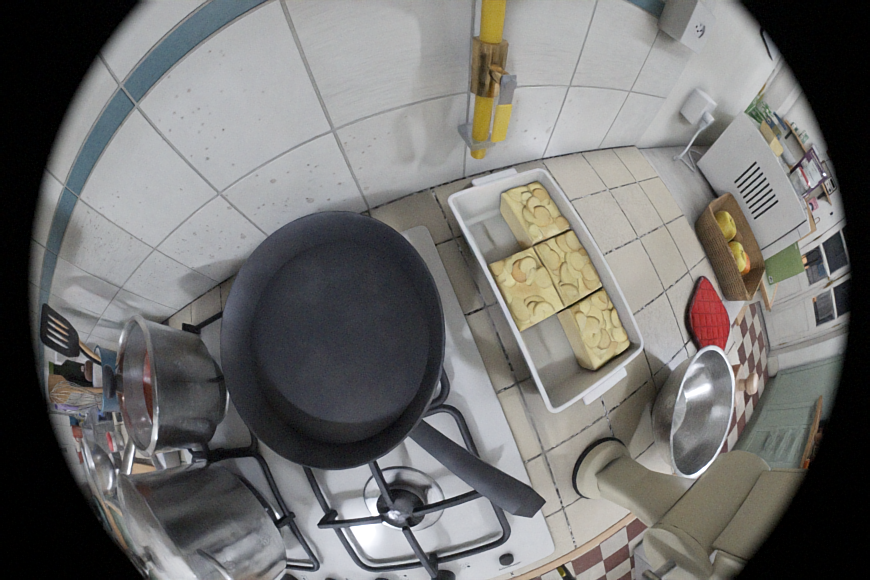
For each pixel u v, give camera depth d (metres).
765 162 0.174
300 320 0.254
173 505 0.078
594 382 0.227
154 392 0.127
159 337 0.165
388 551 0.206
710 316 0.274
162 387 0.140
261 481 0.232
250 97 0.133
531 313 0.262
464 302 0.311
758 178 0.216
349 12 0.106
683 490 0.094
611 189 0.364
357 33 0.126
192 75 0.079
